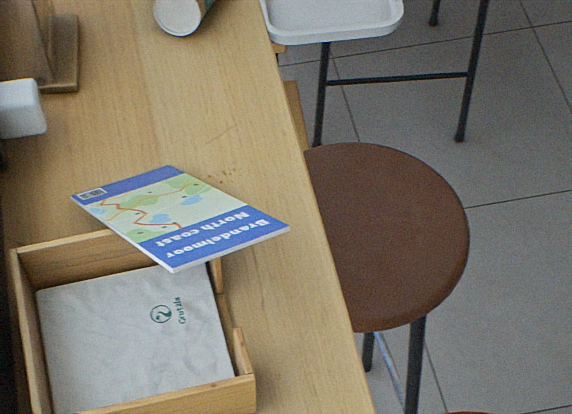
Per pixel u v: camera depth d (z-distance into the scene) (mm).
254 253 869
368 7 1448
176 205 813
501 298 2097
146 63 988
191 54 994
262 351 818
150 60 990
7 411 746
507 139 2321
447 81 2418
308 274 857
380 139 2327
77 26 1002
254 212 770
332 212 1268
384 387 1994
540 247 2163
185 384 787
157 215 798
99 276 847
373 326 1200
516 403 1971
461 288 2112
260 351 818
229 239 728
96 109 958
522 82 2412
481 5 1992
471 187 2250
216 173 916
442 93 2398
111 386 788
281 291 848
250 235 729
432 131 2337
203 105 959
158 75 980
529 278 2122
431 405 1971
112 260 830
